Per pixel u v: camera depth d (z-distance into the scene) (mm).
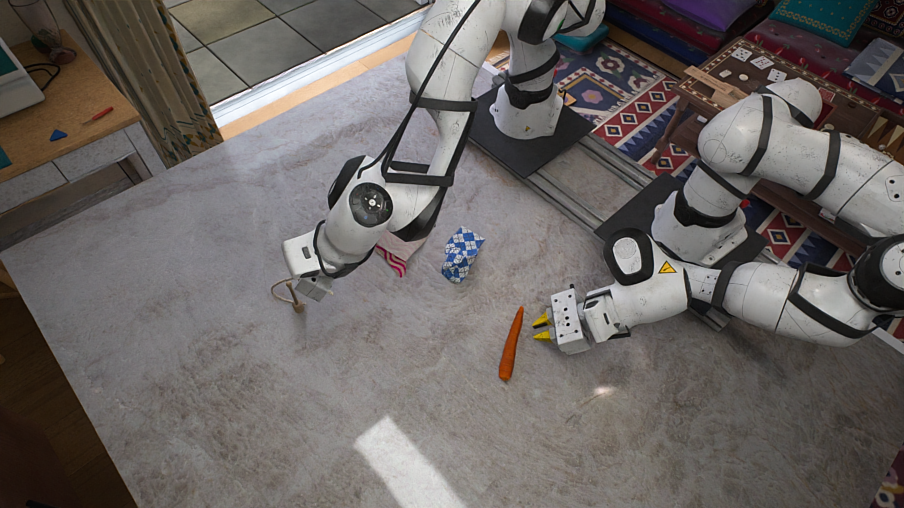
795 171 840
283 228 1206
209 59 2760
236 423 951
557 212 1275
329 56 2811
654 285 912
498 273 1165
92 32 1646
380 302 1108
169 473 898
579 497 908
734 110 867
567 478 925
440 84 766
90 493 1560
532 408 994
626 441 967
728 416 1004
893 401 1039
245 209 1232
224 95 2603
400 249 1176
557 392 1015
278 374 1007
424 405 987
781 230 2261
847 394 1042
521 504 897
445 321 1090
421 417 974
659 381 1038
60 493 1408
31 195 1388
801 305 782
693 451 963
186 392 979
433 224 879
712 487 929
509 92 1272
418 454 936
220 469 905
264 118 2522
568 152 1396
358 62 2807
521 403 999
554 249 1211
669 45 2926
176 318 1064
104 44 1740
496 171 1343
